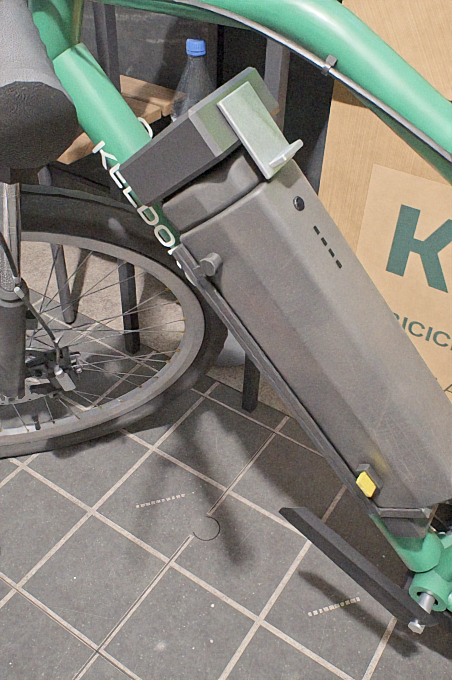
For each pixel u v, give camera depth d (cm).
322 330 50.8
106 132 52.7
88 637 91.8
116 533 104.7
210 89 125.9
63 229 67.2
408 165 89.2
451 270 94.3
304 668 89.5
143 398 110.1
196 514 107.9
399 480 56.6
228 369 135.2
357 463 58.4
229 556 102.2
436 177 87.9
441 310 99.0
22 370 79.6
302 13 37.9
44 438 114.2
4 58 20.8
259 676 88.5
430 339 103.1
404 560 69.2
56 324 144.5
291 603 96.6
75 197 67.7
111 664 89.1
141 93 131.6
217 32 118.3
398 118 38.1
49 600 95.7
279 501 110.5
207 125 44.0
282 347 53.6
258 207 47.0
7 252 57.3
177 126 44.6
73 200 67.5
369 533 106.3
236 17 39.4
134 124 53.4
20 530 104.5
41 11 48.0
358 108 88.8
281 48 80.9
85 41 143.0
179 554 102.2
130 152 53.3
